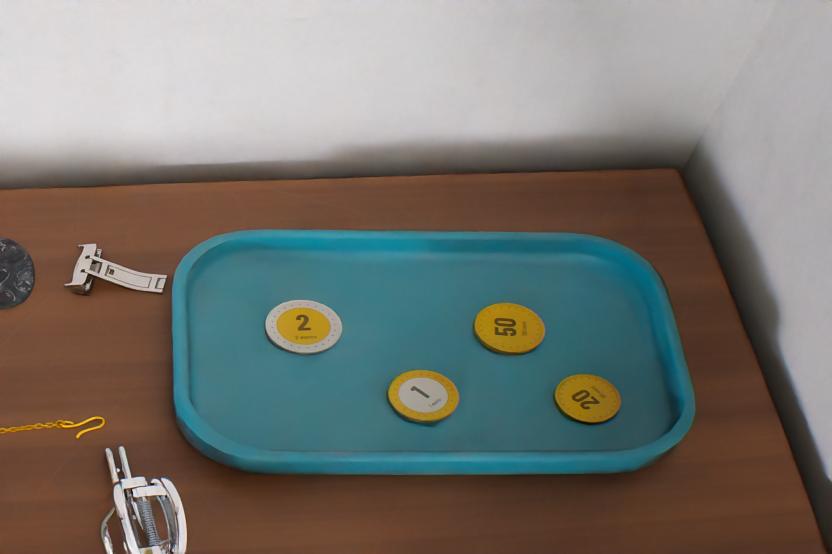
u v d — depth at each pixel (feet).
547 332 1.698
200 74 1.755
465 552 1.536
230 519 1.572
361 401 1.645
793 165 1.643
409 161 1.927
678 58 1.744
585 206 1.841
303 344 1.690
